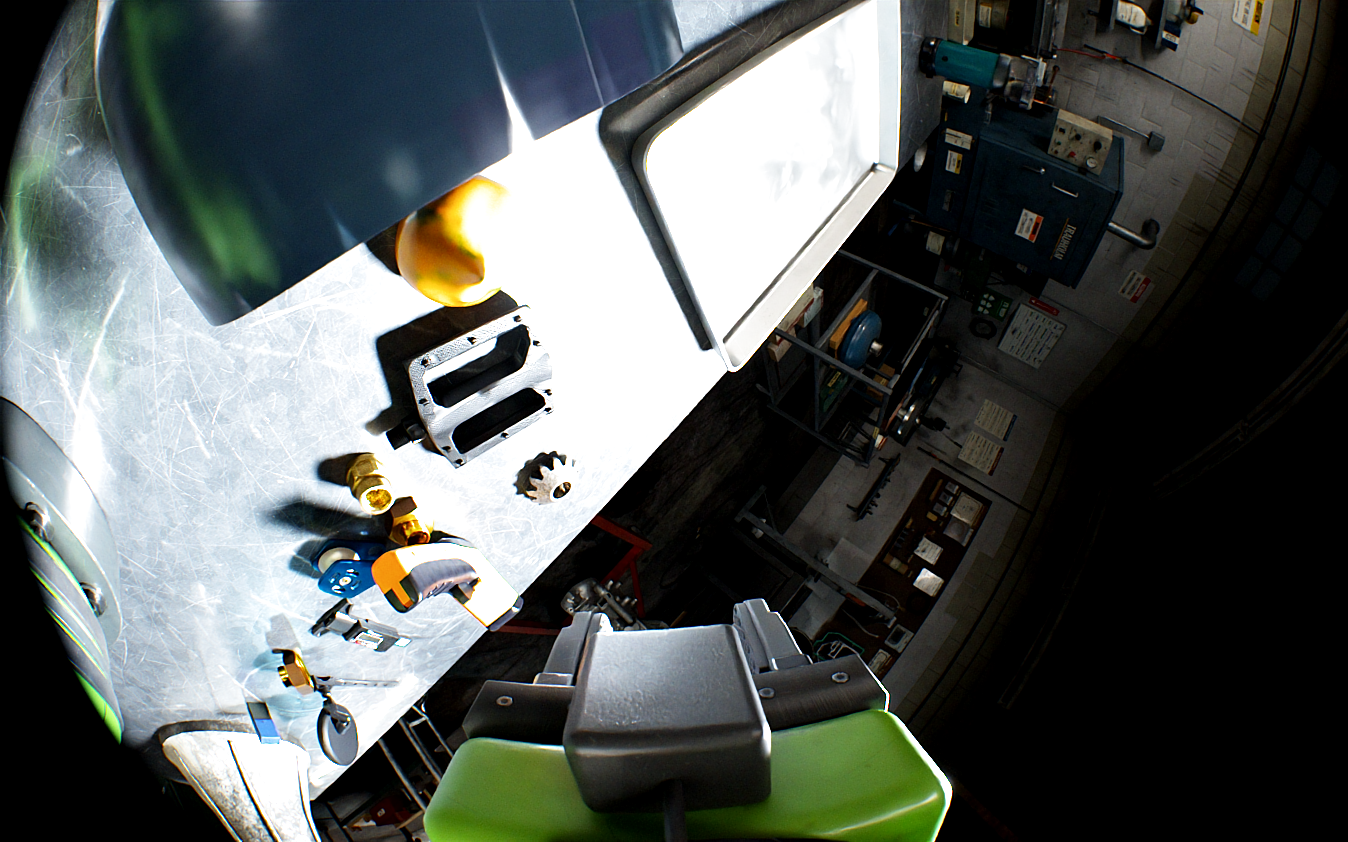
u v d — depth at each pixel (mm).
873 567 4256
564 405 369
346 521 229
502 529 368
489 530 354
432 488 287
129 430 81
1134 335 3275
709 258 436
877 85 541
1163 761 807
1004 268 3959
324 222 51
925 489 4647
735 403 2777
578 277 322
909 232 3966
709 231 417
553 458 371
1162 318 2904
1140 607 2417
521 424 308
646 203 341
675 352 465
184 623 100
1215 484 2244
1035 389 4853
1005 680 3114
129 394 81
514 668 2135
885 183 639
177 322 106
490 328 254
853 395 5519
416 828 1959
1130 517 3672
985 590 3802
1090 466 4236
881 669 3541
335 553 219
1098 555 3579
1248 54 1042
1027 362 4665
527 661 2222
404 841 1850
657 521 2697
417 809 1187
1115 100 2182
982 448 4785
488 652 1851
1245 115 1331
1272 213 1470
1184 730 849
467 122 58
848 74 478
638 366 427
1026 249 2787
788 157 462
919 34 586
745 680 61
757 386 2845
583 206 297
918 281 5168
